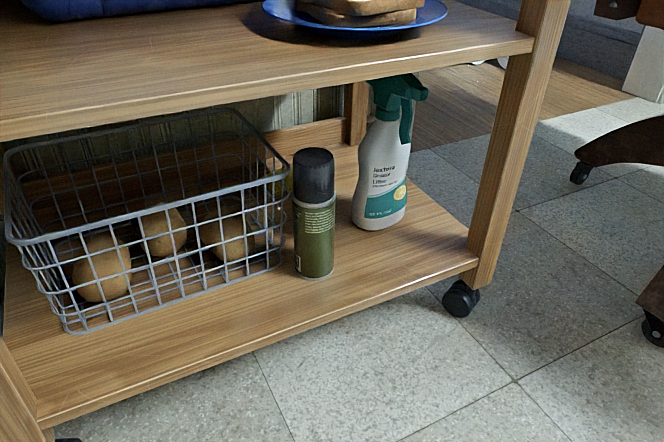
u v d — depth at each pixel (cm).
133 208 75.9
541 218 98.1
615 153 99.4
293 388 65.0
